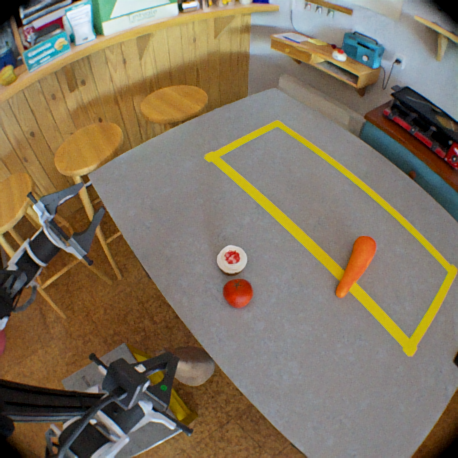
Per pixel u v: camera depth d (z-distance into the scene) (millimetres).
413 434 395
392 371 495
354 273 595
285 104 1043
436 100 939
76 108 1259
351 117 1376
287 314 586
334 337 552
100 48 907
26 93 969
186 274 639
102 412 245
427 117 794
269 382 504
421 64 886
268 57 1672
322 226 713
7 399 246
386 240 689
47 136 1238
